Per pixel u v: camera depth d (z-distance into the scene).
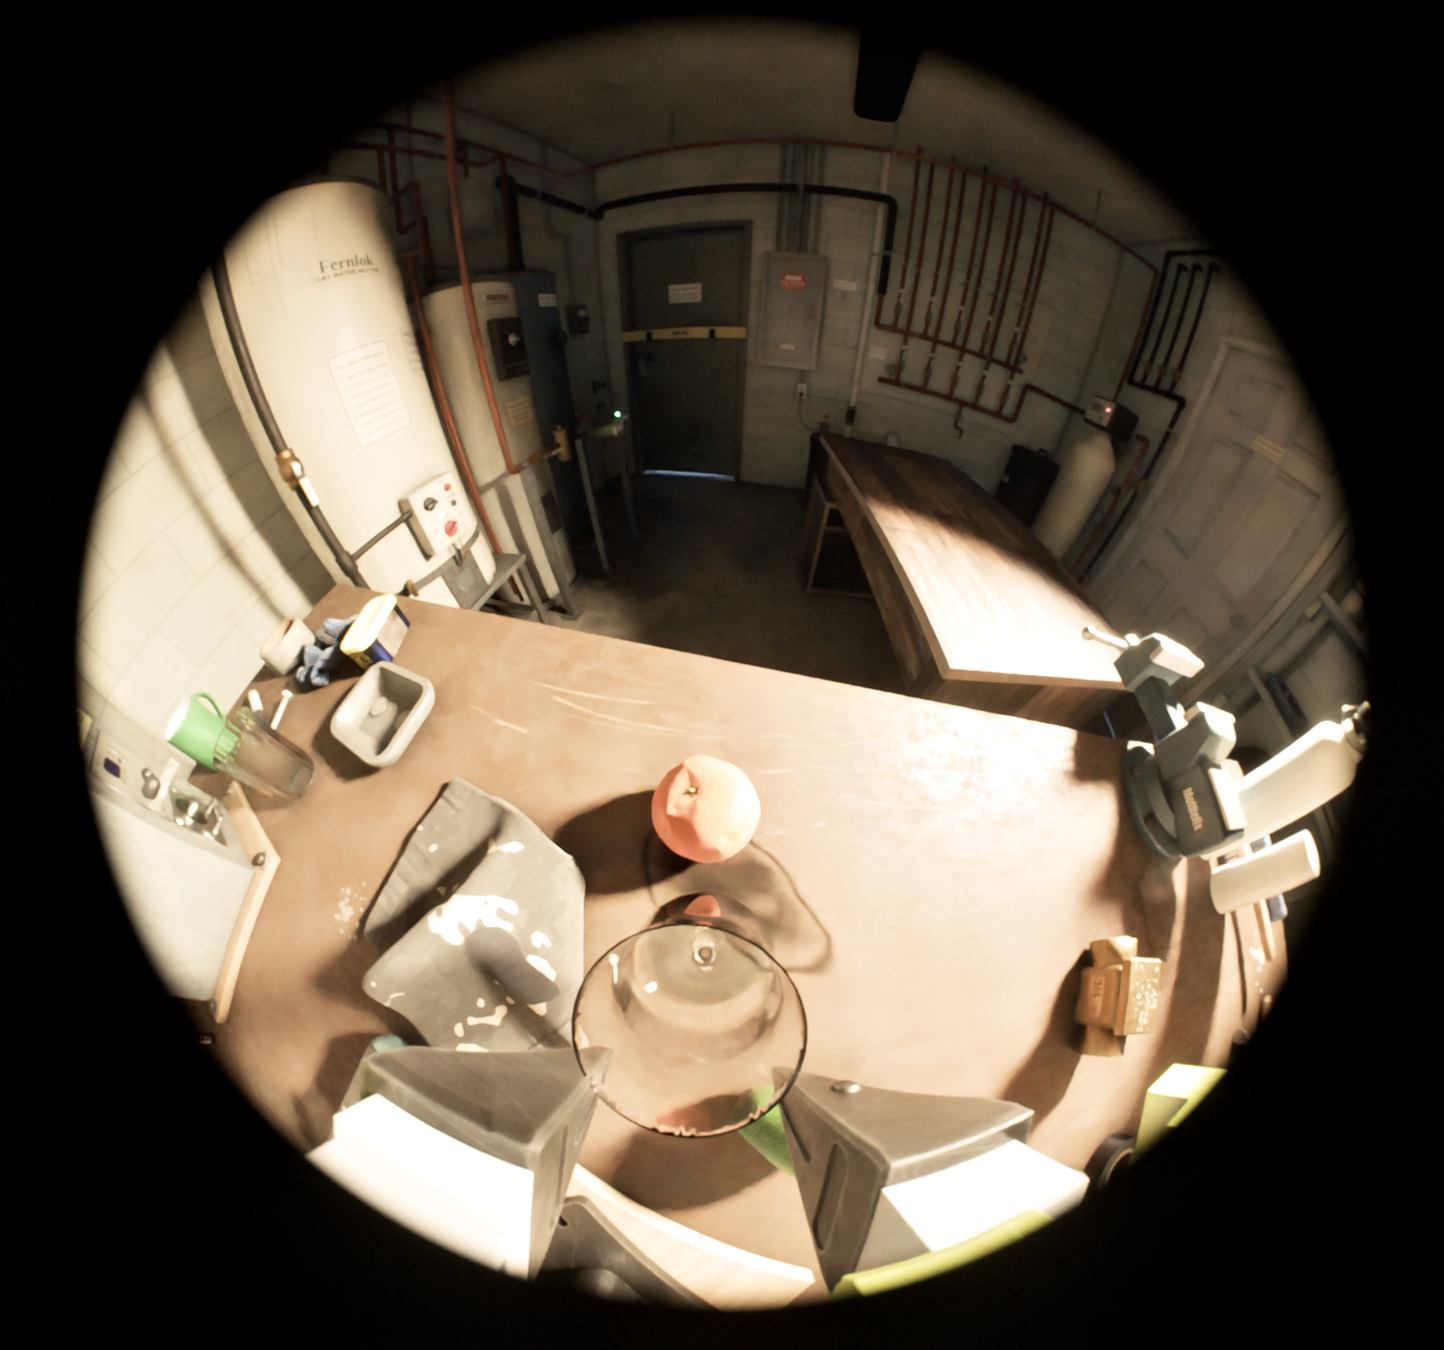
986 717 0.283
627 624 1.596
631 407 2.416
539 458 1.087
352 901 0.146
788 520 2.321
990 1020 0.119
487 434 0.982
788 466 2.577
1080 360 1.146
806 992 0.152
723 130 0.615
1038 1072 0.080
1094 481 1.196
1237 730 0.448
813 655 1.495
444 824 0.200
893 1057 0.117
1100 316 0.837
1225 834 0.090
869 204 0.938
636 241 1.395
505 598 1.591
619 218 1.214
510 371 0.873
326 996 0.088
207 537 0.309
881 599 0.883
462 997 0.117
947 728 0.276
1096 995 0.093
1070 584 0.692
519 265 0.866
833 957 0.166
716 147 0.768
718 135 0.662
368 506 0.592
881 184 0.784
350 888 0.152
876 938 0.172
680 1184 0.062
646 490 2.646
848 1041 0.128
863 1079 0.109
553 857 0.187
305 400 0.320
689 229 1.276
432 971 0.116
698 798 0.191
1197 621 0.705
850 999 0.147
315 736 0.233
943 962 0.154
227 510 0.355
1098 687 0.487
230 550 0.401
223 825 0.113
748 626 1.602
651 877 0.200
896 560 0.689
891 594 0.820
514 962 0.134
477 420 0.922
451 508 0.793
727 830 0.180
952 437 1.993
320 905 0.133
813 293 1.447
